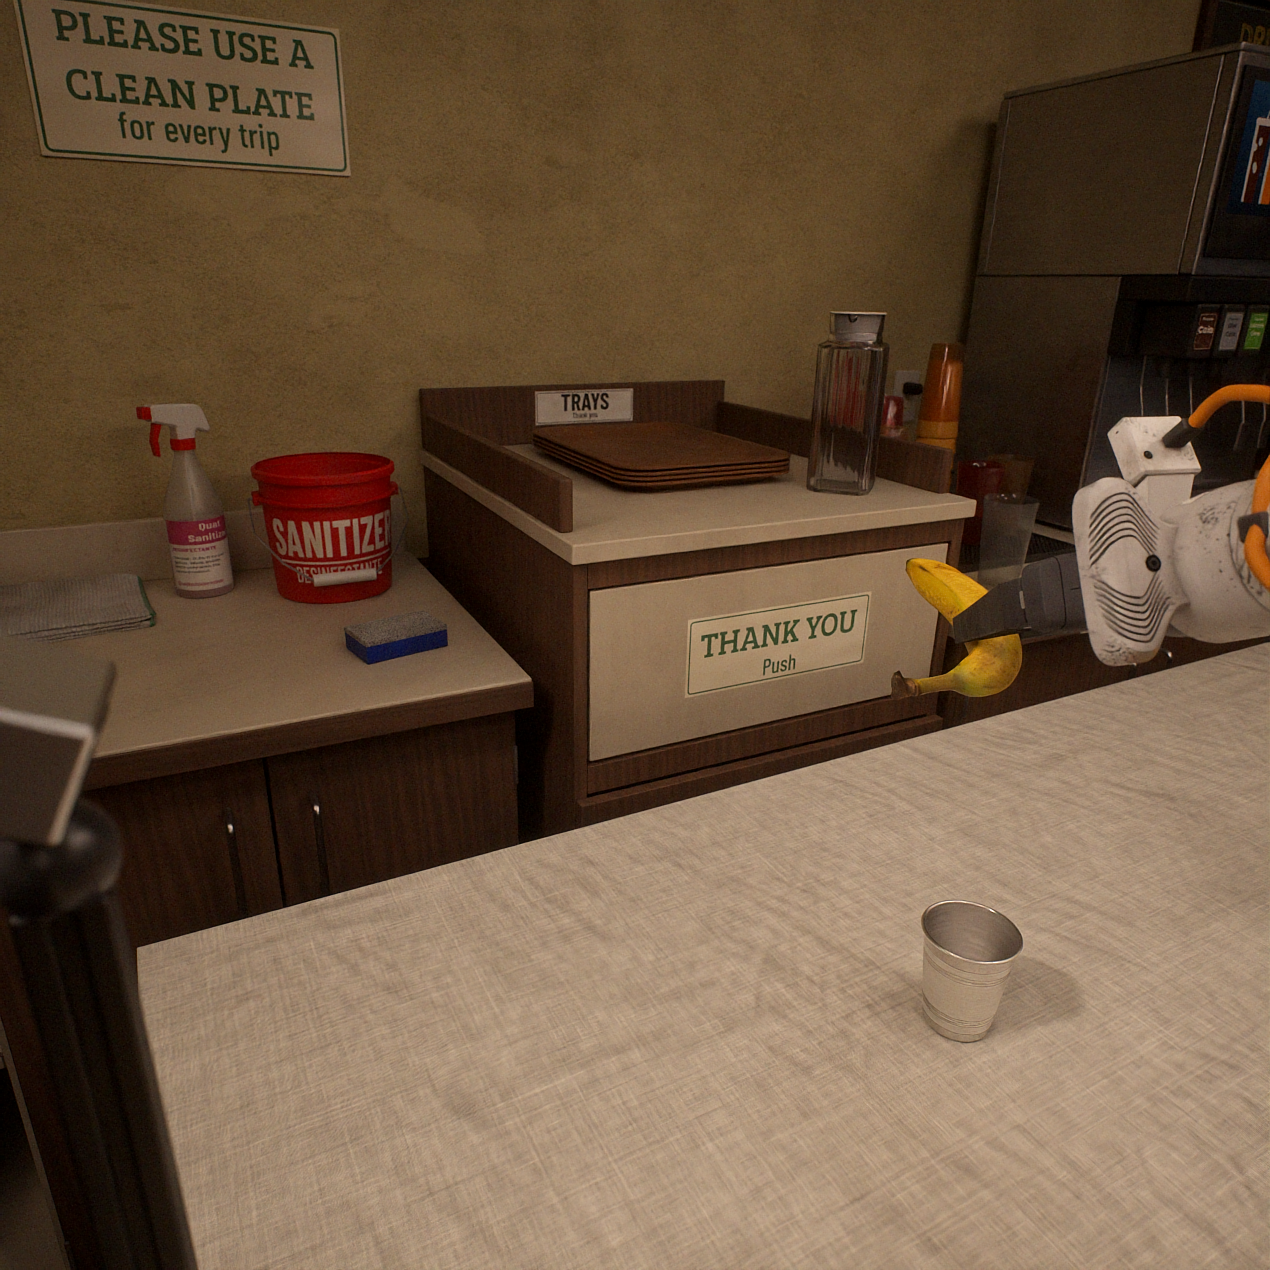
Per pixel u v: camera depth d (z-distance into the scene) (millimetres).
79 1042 220
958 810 1045
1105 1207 593
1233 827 1022
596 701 1142
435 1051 703
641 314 1745
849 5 1731
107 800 992
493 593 1363
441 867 925
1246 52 1472
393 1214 579
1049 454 1896
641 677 1161
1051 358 1859
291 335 1486
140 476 1455
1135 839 996
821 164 1812
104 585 1400
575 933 834
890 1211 587
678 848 964
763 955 811
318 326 1500
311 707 1053
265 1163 611
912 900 889
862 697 1352
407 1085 673
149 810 1016
